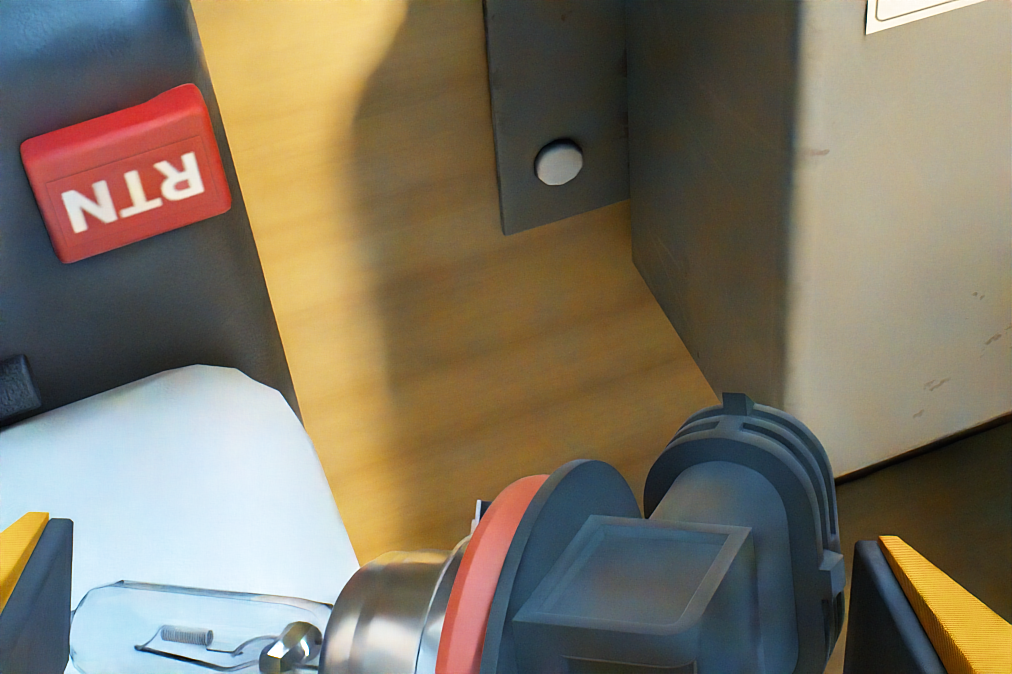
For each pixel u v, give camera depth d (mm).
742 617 129
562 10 302
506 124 310
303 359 324
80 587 192
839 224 261
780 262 265
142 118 199
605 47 310
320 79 292
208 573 192
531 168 318
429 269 325
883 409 290
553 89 310
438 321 333
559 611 124
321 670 133
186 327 221
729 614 126
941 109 257
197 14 277
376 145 304
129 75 198
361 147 303
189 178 203
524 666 123
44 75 195
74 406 215
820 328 273
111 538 196
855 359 280
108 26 196
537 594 126
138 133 198
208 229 216
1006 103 261
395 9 291
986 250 278
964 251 276
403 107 302
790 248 262
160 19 199
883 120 253
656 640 119
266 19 282
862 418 289
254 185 299
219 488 201
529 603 124
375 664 131
